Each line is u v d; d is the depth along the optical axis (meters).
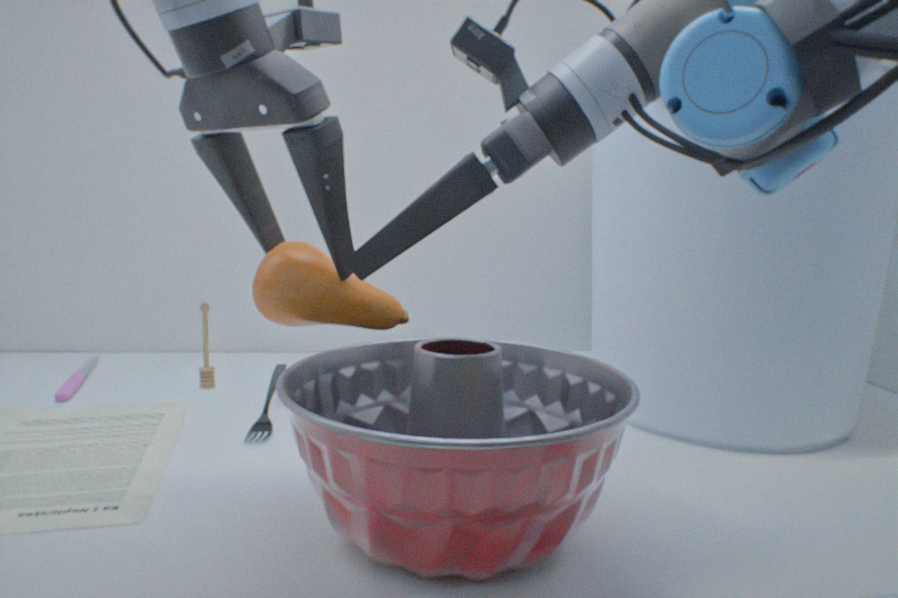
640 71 0.394
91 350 0.932
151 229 0.912
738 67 0.266
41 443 0.571
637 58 0.391
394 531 0.343
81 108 0.874
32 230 0.894
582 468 0.345
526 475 0.322
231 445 0.585
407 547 0.347
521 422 0.520
